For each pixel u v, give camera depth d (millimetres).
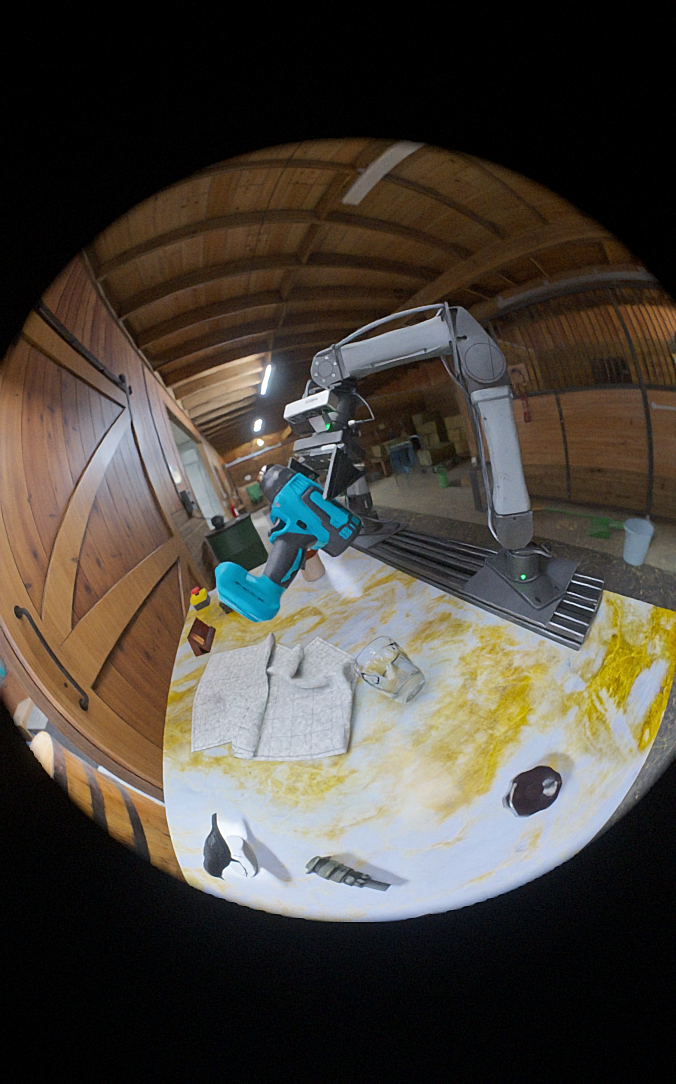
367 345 299
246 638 568
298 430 422
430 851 73
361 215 766
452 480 4269
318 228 800
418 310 226
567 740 131
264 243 898
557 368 3231
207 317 1485
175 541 1357
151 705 443
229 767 224
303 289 1810
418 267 1708
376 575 673
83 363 404
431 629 423
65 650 212
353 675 375
